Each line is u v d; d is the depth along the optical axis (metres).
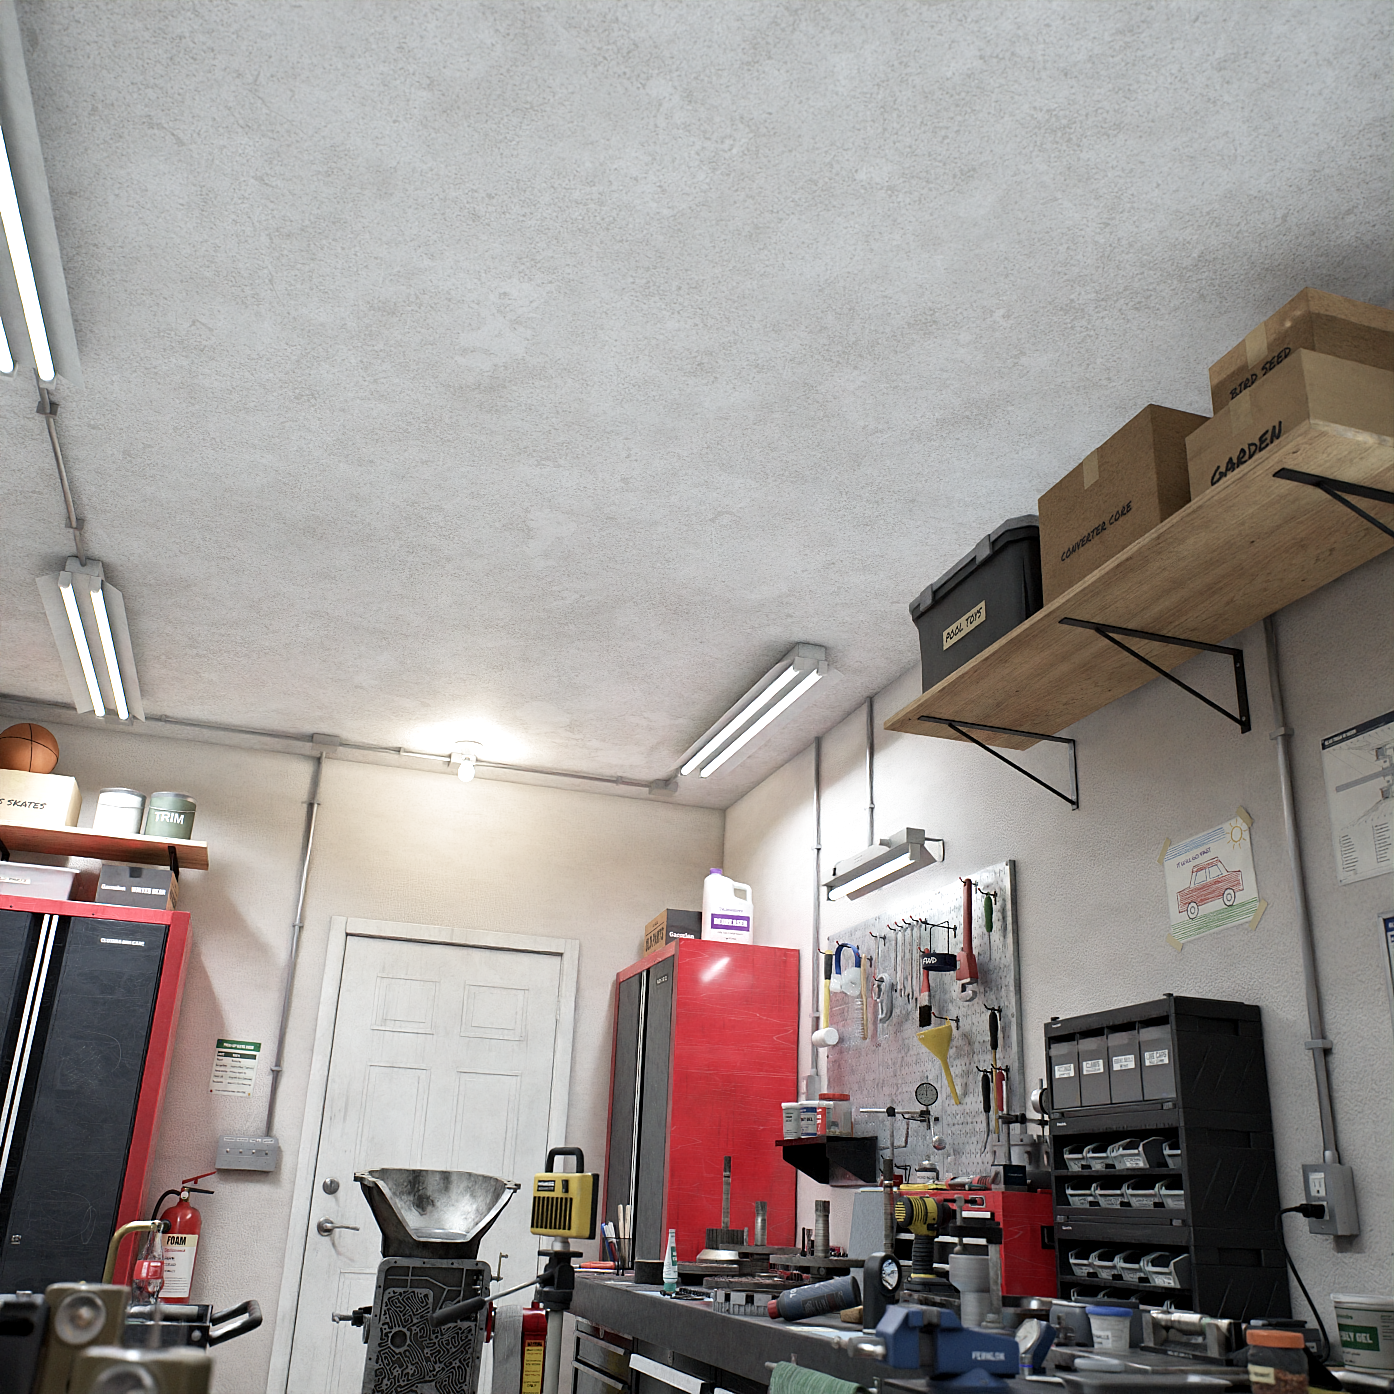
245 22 2.086
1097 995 3.158
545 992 5.546
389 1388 3.719
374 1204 3.862
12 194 2.351
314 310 2.756
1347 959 2.445
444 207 2.454
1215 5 1.983
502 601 4.049
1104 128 2.212
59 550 3.852
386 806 5.592
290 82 2.194
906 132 2.238
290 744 5.426
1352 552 2.423
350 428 3.173
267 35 2.107
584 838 5.809
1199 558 2.469
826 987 4.507
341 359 2.913
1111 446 2.675
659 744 5.231
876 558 3.682
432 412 3.093
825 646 4.264
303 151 2.338
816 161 2.308
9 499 3.577
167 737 5.408
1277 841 2.661
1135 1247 2.873
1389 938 2.351
